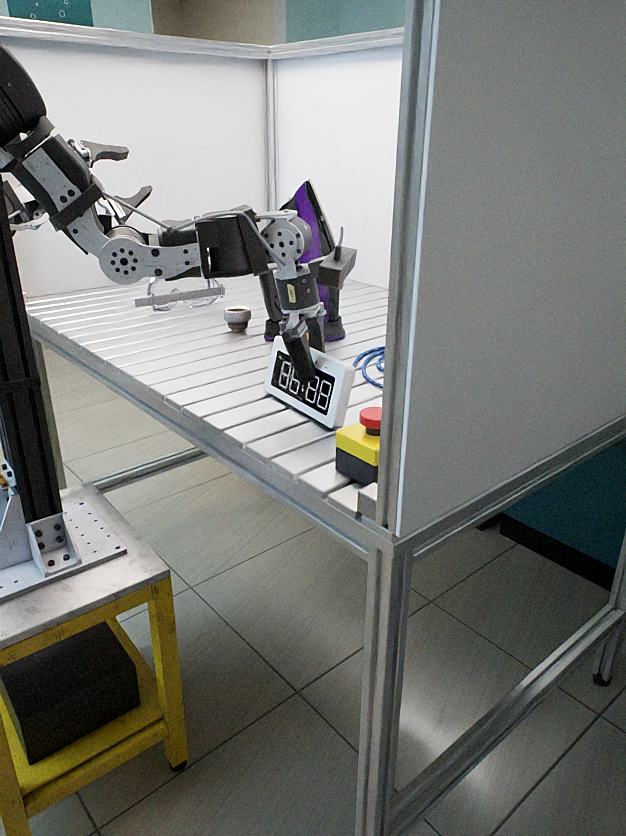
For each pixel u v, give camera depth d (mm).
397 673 776
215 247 824
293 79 1736
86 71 1488
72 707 1098
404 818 937
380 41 1450
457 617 1628
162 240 802
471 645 1541
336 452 773
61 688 1107
